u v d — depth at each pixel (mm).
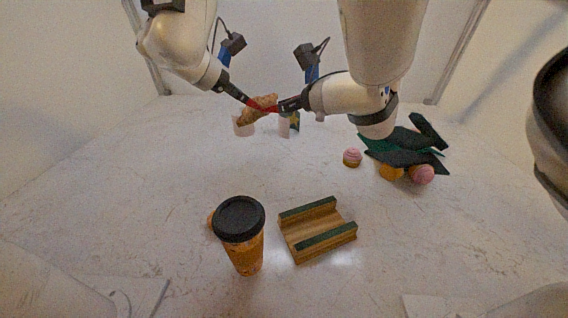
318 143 749
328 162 661
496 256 421
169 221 476
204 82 402
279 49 947
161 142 738
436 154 659
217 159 664
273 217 489
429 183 590
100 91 765
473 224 482
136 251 418
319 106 387
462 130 844
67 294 239
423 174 550
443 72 969
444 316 322
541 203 537
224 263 401
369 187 574
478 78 814
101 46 761
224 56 415
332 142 756
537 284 380
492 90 754
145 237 443
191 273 386
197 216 488
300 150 712
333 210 493
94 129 749
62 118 644
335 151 710
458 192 564
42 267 220
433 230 467
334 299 356
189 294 358
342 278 383
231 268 394
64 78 644
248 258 327
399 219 490
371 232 461
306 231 447
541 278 388
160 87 1065
